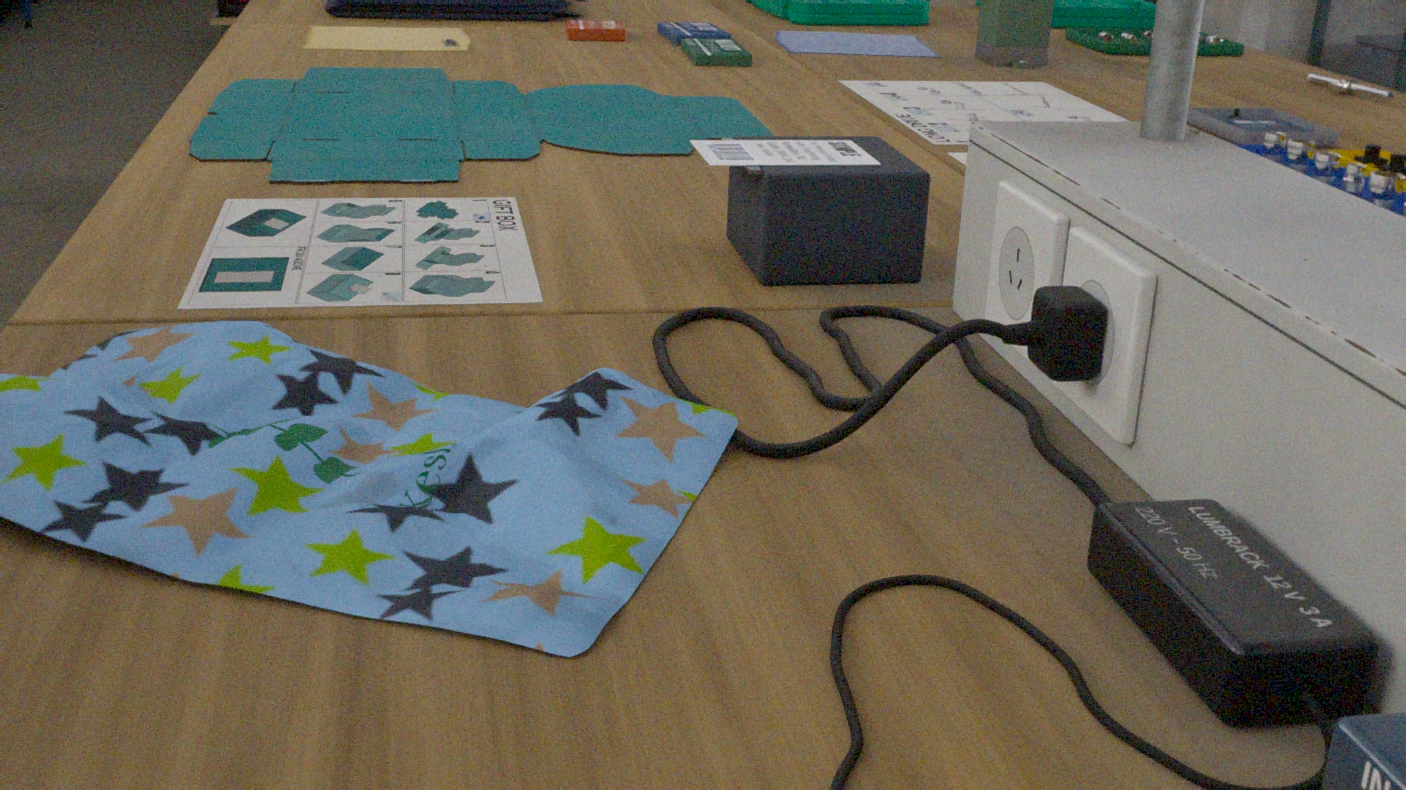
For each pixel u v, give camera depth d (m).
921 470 0.734
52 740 0.501
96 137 5.078
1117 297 0.718
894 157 1.038
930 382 0.848
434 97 1.577
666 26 2.065
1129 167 0.820
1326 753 0.511
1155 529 0.602
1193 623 0.545
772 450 0.736
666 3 2.420
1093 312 0.724
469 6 2.149
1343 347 0.559
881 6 2.248
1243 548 0.589
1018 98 1.715
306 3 2.258
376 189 1.214
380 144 1.356
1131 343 0.707
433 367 0.841
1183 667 0.553
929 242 1.125
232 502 0.646
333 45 1.890
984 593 0.620
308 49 1.856
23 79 6.010
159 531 0.619
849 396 0.823
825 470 0.729
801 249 1.000
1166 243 0.689
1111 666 0.570
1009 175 0.869
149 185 1.199
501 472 0.676
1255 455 0.620
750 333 0.915
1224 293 0.640
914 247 1.013
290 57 1.797
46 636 0.562
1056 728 0.529
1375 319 0.580
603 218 1.155
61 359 0.831
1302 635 0.527
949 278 1.040
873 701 0.541
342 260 1.024
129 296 0.938
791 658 0.567
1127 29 2.209
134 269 0.990
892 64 1.918
